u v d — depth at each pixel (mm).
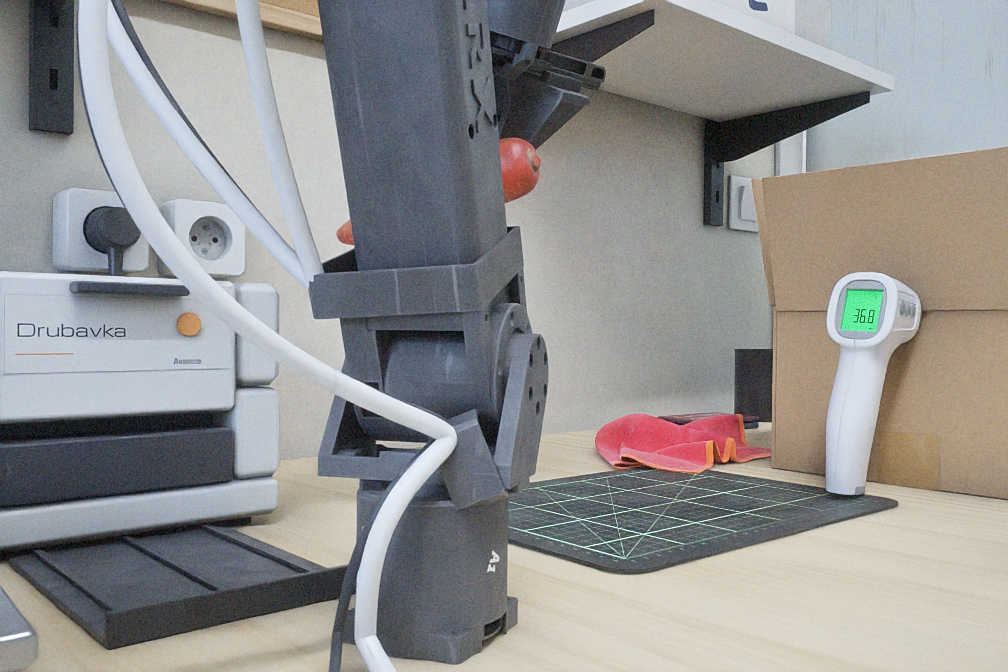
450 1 298
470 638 326
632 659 327
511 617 359
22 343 447
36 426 476
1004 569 457
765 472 764
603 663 323
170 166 782
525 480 344
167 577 413
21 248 705
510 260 359
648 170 1208
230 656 326
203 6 785
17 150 702
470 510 328
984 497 658
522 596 402
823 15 1022
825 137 1429
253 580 410
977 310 660
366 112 316
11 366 444
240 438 528
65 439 465
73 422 489
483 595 332
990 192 631
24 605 382
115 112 243
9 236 700
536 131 571
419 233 327
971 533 539
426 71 304
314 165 875
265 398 537
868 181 691
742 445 915
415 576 323
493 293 337
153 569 426
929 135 1296
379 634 329
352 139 321
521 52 532
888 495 662
